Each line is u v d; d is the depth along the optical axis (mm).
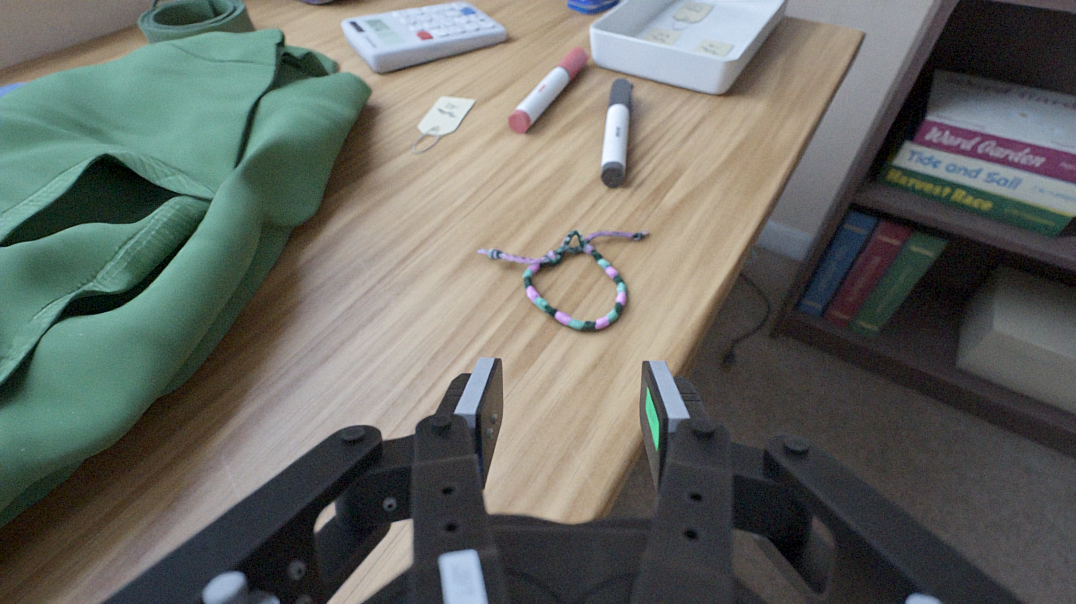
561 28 545
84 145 294
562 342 266
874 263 977
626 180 361
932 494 960
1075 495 956
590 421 235
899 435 1040
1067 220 775
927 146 815
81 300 268
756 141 393
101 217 309
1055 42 833
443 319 277
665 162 375
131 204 320
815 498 93
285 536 86
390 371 255
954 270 1158
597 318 276
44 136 297
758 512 107
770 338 1208
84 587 191
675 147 388
